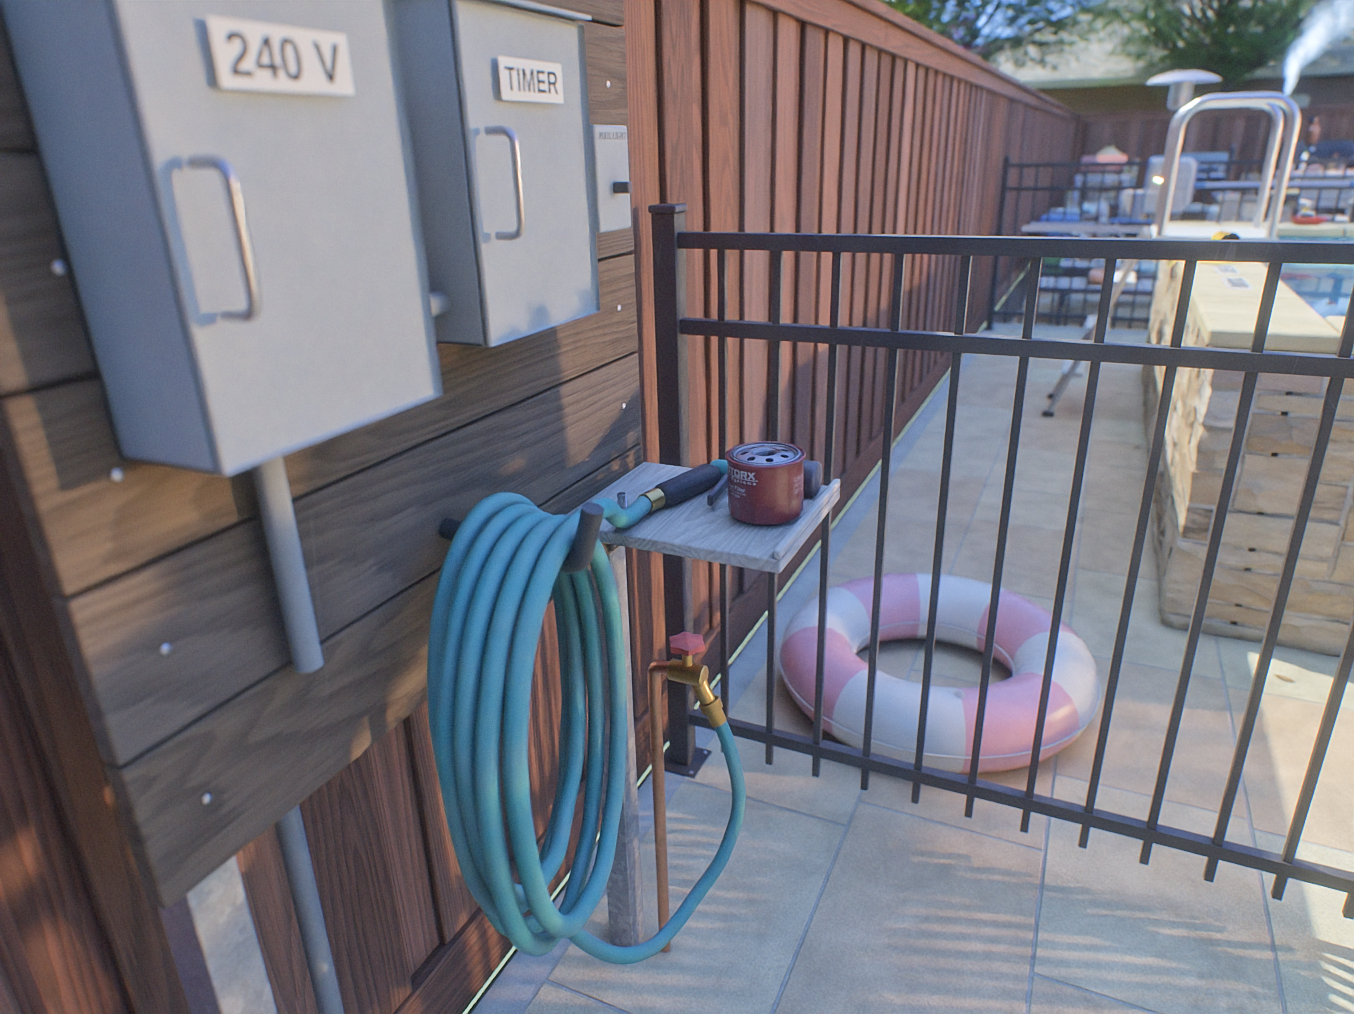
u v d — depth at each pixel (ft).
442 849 4.748
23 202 1.775
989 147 20.334
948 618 8.405
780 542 3.428
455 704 2.683
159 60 1.664
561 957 5.420
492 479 3.337
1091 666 7.308
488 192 2.692
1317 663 8.245
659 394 5.981
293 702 2.597
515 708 2.653
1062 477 12.962
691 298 6.640
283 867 3.785
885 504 5.636
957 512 11.817
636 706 6.788
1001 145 22.528
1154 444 4.857
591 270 3.295
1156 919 5.580
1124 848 6.145
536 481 3.613
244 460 1.956
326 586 2.652
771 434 5.798
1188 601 8.722
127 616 2.095
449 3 2.440
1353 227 15.835
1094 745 7.204
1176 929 5.506
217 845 2.421
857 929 5.561
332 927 4.040
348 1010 4.218
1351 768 6.869
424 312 2.413
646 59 5.648
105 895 3.008
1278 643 8.517
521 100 2.734
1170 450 10.331
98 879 2.977
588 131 3.120
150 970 3.209
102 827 2.963
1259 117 49.609
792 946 5.453
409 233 2.321
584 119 3.107
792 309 9.050
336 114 2.054
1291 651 8.447
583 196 3.176
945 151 15.552
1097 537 10.972
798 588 9.897
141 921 3.148
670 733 7.007
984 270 22.651
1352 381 7.547
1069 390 17.472
